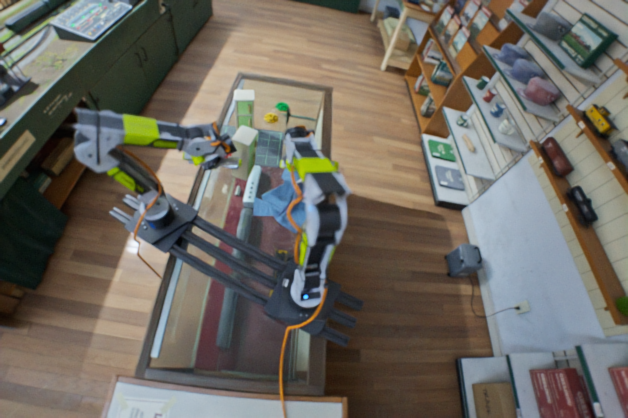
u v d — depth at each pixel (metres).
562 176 1.425
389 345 1.738
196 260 0.842
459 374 1.672
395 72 3.658
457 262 2.010
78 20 1.607
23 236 1.323
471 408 1.487
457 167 2.635
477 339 1.856
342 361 1.636
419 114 3.030
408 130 2.979
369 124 2.895
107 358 1.380
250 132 0.930
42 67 1.424
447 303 1.971
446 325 1.877
